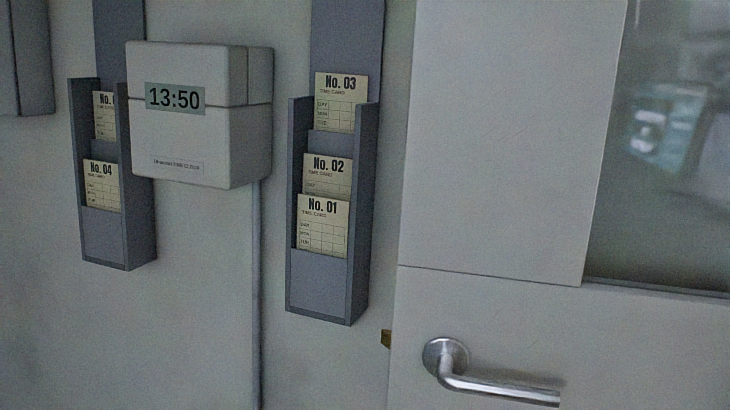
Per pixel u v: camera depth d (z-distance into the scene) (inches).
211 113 31.50
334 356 38.41
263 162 35.37
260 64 33.36
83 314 47.12
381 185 34.13
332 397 39.30
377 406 38.06
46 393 51.78
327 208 32.84
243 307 40.38
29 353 51.30
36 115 41.25
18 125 44.75
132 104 33.47
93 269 45.34
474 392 22.74
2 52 38.89
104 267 44.80
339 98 32.98
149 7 37.38
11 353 52.39
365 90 32.27
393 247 34.80
